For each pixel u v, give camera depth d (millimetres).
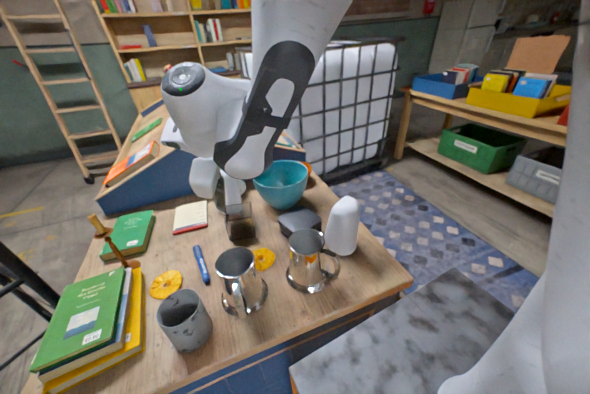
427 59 4693
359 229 746
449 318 504
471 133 2423
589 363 136
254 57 284
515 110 1597
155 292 604
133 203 899
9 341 1390
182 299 515
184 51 3280
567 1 5175
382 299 621
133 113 3443
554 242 176
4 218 2339
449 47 4293
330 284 598
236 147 371
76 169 3111
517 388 250
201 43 3094
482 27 4033
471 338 472
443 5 4223
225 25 3294
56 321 494
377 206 2130
